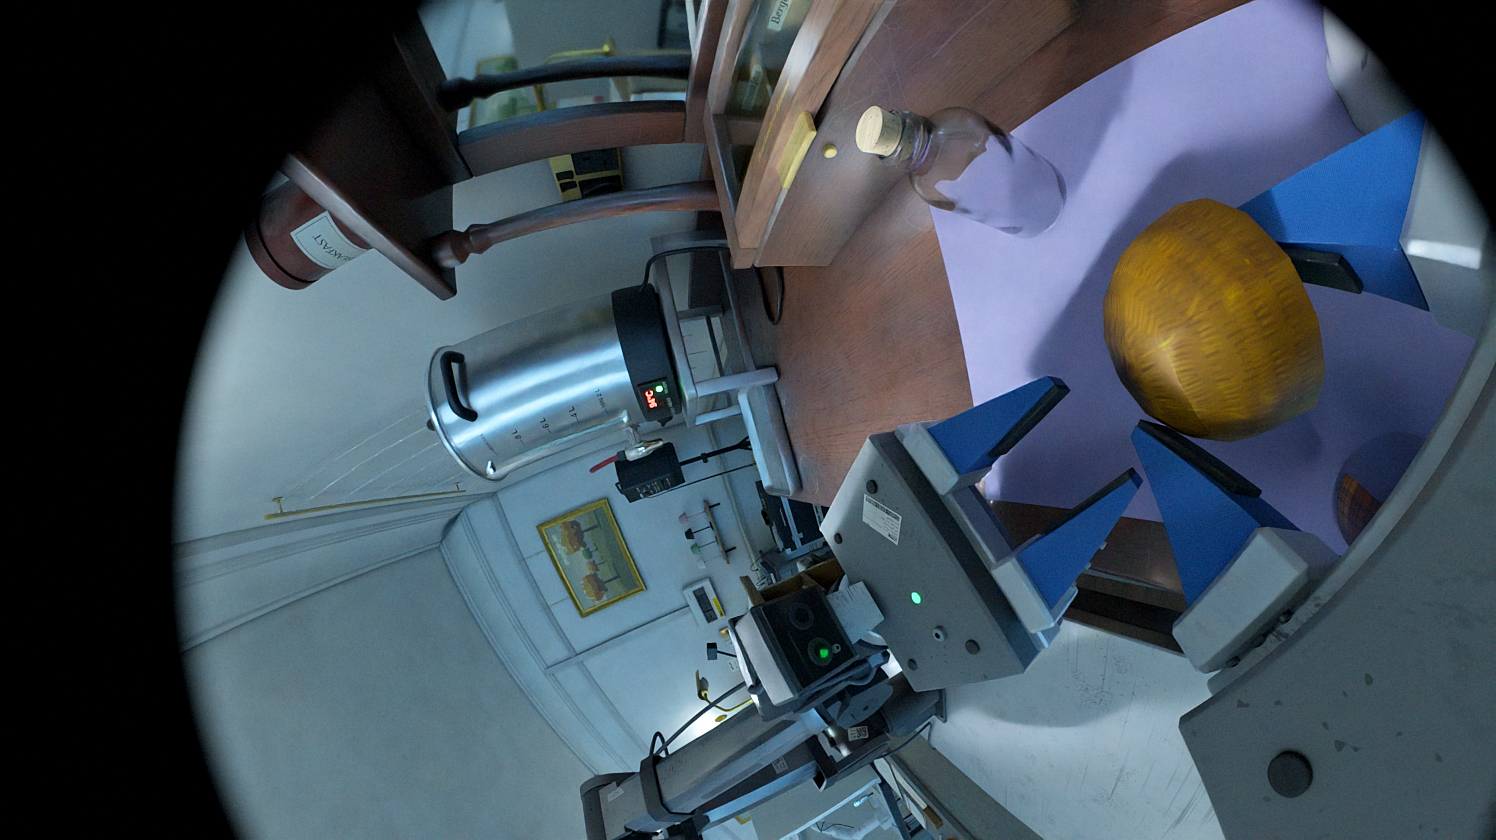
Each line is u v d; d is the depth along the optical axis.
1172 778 0.144
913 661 0.152
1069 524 0.084
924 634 0.139
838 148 0.116
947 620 0.124
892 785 1.207
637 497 1.906
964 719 0.372
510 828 0.961
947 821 0.753
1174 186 0.057
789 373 0.425
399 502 0.698
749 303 0.460
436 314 0.229
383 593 0.739
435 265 0.096
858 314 0.252
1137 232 0.079
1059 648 0.209
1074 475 0.155
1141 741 0.163
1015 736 0.290
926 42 0.054
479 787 0.919
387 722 0.546
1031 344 0.145
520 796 1.179
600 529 2.078
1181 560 0.050
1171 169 0.054
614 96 0.106
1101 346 0.116
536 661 1.884
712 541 2.610
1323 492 0.058
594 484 2.014
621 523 2.180
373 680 0.547
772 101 0.087
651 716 2.521
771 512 2.411
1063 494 0.165
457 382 0.230
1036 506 0.185
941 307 0.181
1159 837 0.156
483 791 0.931
